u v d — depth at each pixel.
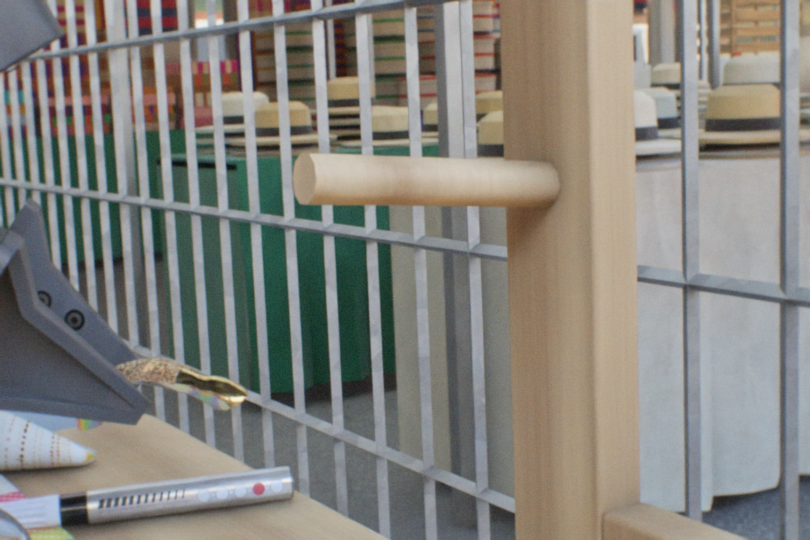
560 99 0.381
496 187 0.373
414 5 0.649
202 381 0.456
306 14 0.740
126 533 0.581
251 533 0.574
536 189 0.382
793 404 0.467
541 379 0.405
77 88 1.114
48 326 0.442
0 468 0.677
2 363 0.451
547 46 0.384
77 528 0.591
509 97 0.402
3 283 0.444
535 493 0.414
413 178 0.357
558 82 0.381
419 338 0.675
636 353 0.389
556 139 0.385
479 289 0.631
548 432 0.405
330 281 0.756
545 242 0.395
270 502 0.616
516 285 0.410
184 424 0.984
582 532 0.395
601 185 0.375
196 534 0.576
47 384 0.459
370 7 0.679
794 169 0.455
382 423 0.727
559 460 0.401
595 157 0.373
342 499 0.776
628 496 0.393
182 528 0.585
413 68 0.656
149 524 0.592
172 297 0.969
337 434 0.766
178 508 0.598
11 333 0.449
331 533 0.569
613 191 0.377
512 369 0.417
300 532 0.572
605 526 0.386
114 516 0.591
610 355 0.383
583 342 0.385
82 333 0.511
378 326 0.719
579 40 0.371
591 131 0.372
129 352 0.514
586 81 0.370
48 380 0.458
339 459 0.772
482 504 0.645
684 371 0.511
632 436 0.391
